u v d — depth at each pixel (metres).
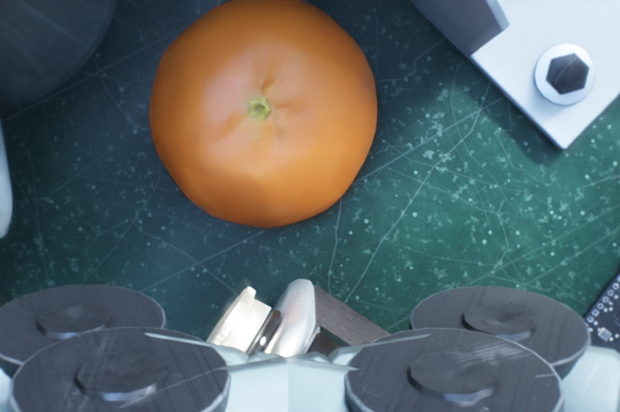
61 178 0.325
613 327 0.325
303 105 0.274
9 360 0.088
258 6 0.282
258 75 0.273
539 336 0.093
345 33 0.290
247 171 0.276
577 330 0.094
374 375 0.085
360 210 0.325
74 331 0.092
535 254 0.326
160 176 0.325
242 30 0.275
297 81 0.272
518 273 0.326
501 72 0.318
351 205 0.325
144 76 0.324
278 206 0.283
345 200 0.325
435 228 0.326
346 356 0.088
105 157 0.325
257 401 0.084
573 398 0.089
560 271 0.326
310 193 0.284
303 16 0.281
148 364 0.085
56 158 0.325
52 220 0.325
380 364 0.087
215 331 0.232
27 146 0.325
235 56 0.273
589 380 0.089
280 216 0.288
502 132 0.325
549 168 0.325
